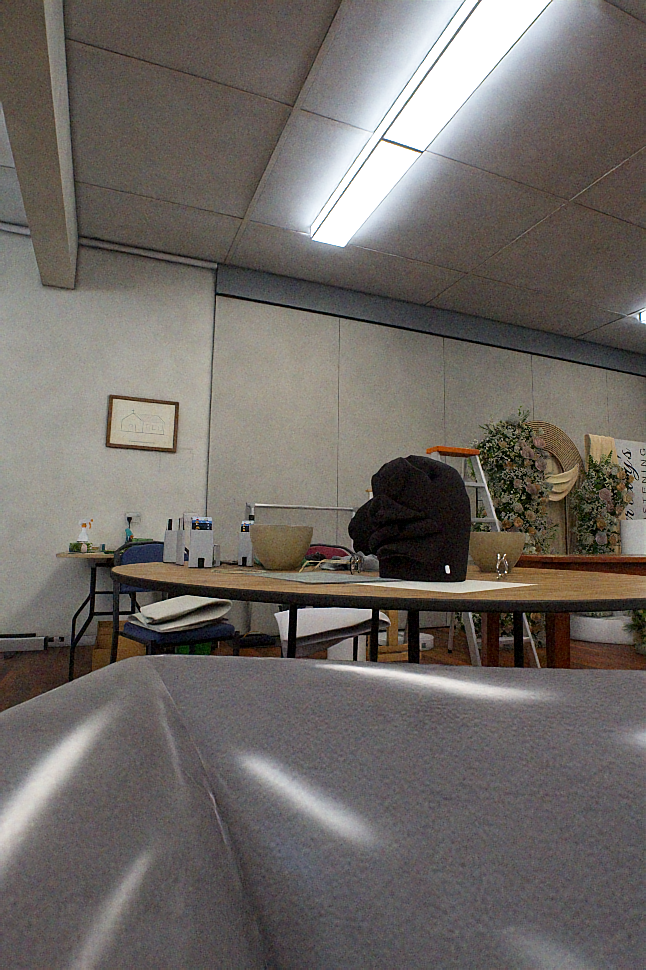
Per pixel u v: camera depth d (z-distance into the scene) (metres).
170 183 3.712
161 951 0.196
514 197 3.809
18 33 2.078
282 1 2.398
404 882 0.270
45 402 4.196
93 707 0.306
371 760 0.317
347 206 3.803
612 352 6.644
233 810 0.312
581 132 3.163
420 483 1.154
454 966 0.245
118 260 4.516
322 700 0.359
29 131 2.621
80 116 3.090
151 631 2.209
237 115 3.096
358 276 5.023
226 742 0.343
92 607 2.966
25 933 0.164
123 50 2.653
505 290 5.238
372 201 3.741
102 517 4.274
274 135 3.255
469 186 3.704
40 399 4.184
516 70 2.746
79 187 3.746
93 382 4.347
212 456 4.631
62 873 0.191
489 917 0.253
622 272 4.818
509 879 0.262
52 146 2.730
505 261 4.695
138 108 3.038
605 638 4.507
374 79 2.832
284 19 2.489
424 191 3.771
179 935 0.209
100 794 0.240
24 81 2.316
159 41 2.605
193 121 3.142
